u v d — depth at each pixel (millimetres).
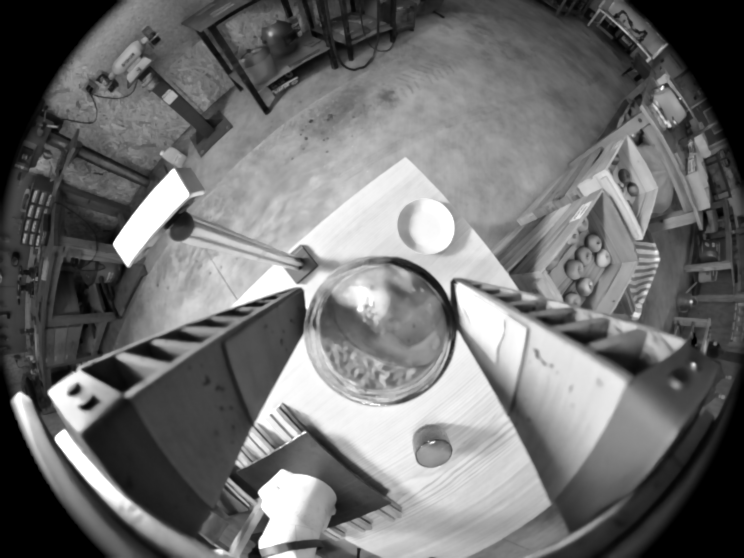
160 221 126
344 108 1303
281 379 508
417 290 95
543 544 1136
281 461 457
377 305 88
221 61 963
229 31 821
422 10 1243
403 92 1295
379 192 510
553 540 1130
